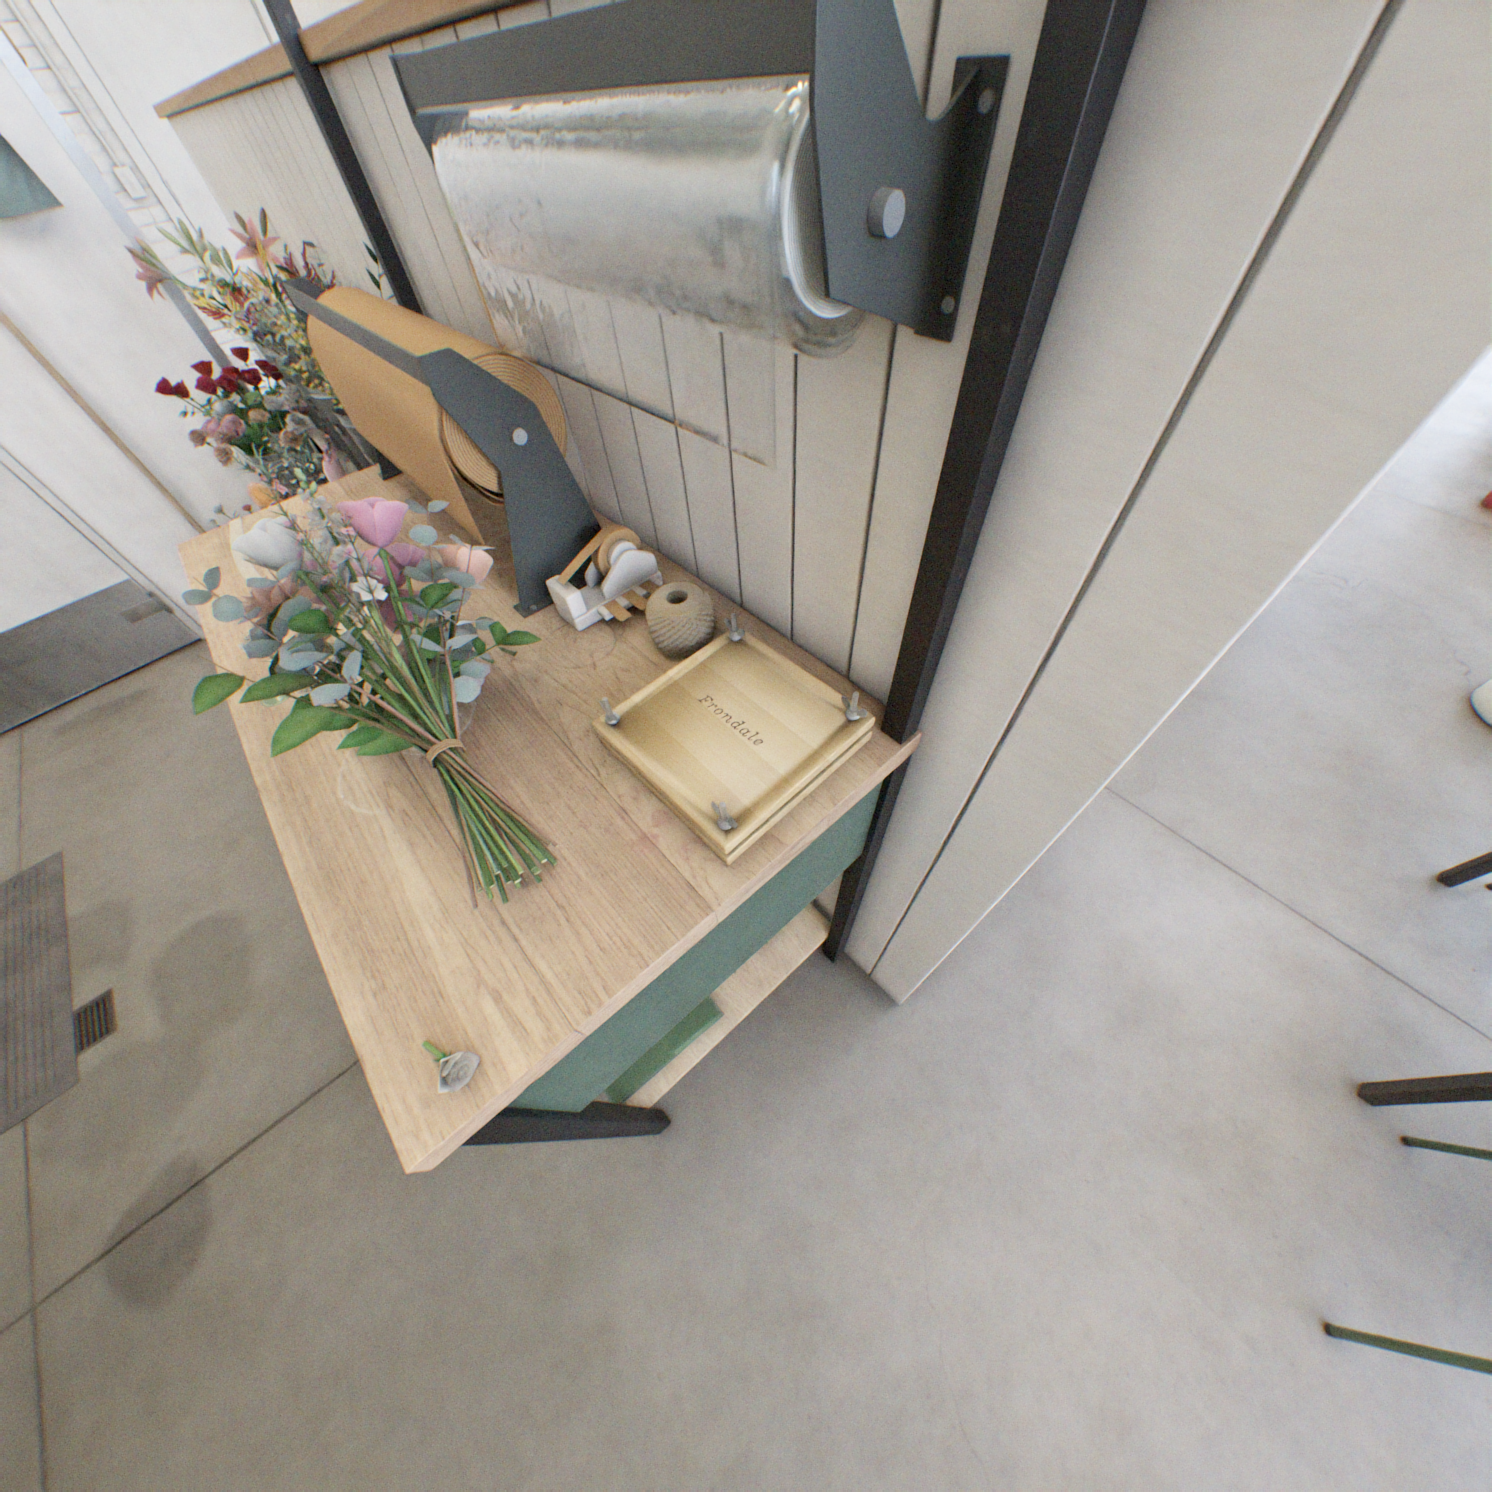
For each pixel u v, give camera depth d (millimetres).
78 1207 1079
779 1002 1278
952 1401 874
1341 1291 918
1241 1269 947
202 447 1887
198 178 2657
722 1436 863
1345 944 1275
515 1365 924
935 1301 951
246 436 1530
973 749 554
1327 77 181
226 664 725
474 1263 1012
